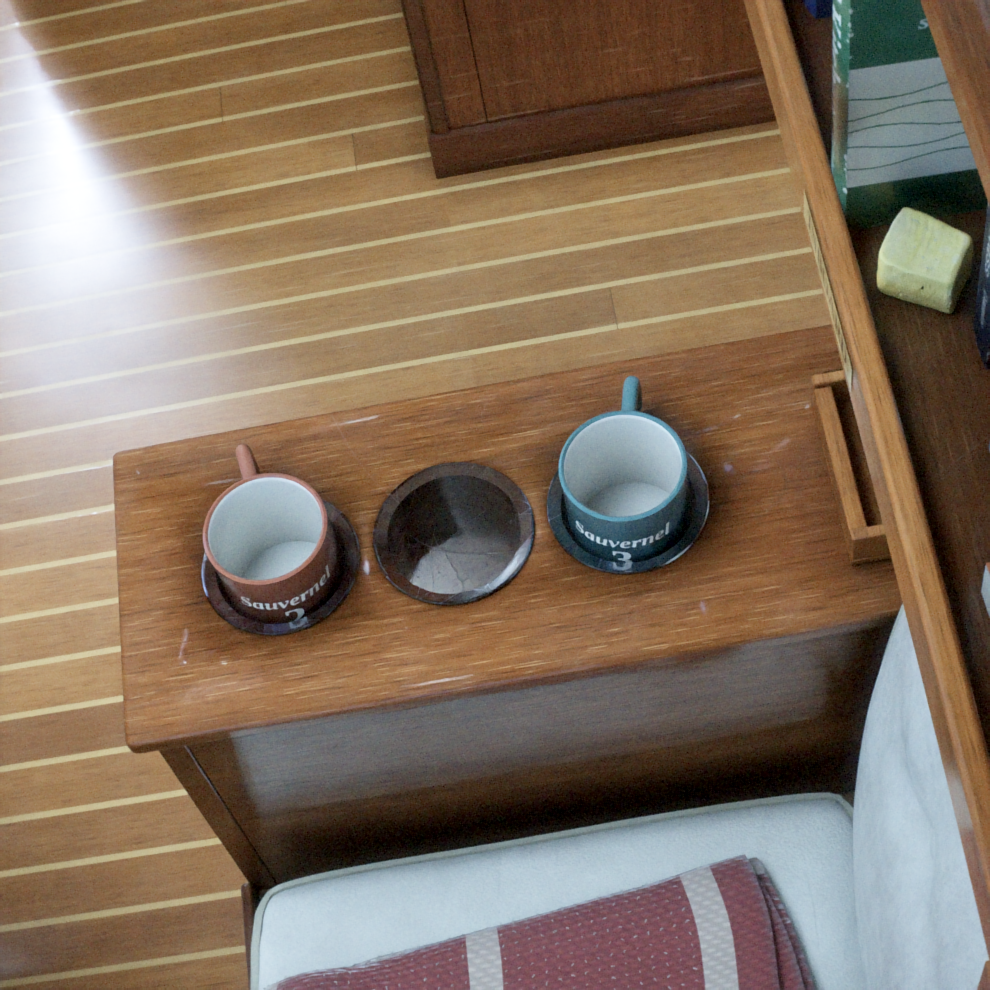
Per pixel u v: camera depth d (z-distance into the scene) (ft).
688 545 4.385
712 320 7.259
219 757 4.534
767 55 2.776
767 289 7.293
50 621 7.011
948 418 2.842
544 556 4.424
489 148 7.608
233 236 7.718
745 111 7.590
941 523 2.765
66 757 6.752
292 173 7.830
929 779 3.667
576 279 7.419
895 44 2.675
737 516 4.411
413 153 7.800
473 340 7.347
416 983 4.629
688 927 4.606
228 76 8.118
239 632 4.430
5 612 7.052
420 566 4.620
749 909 4.612
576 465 4.449
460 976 4.623
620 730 4.675
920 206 2.983
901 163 2.892
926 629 2.301
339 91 8.002
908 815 3.899
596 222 7.532
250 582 4.302
